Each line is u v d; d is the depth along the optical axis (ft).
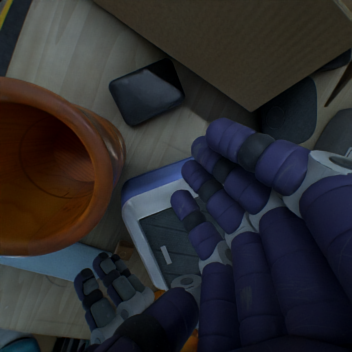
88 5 0.626
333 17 0.344
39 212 0.433
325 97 0.945
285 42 0.408
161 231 0.579
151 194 0.600
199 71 0.551
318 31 0.372
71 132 0.683
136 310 0.408
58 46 0.635
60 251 0.780
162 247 0.591
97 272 0.454
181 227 0.593
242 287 0.183
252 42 0.430
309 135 0.907
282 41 0.408
